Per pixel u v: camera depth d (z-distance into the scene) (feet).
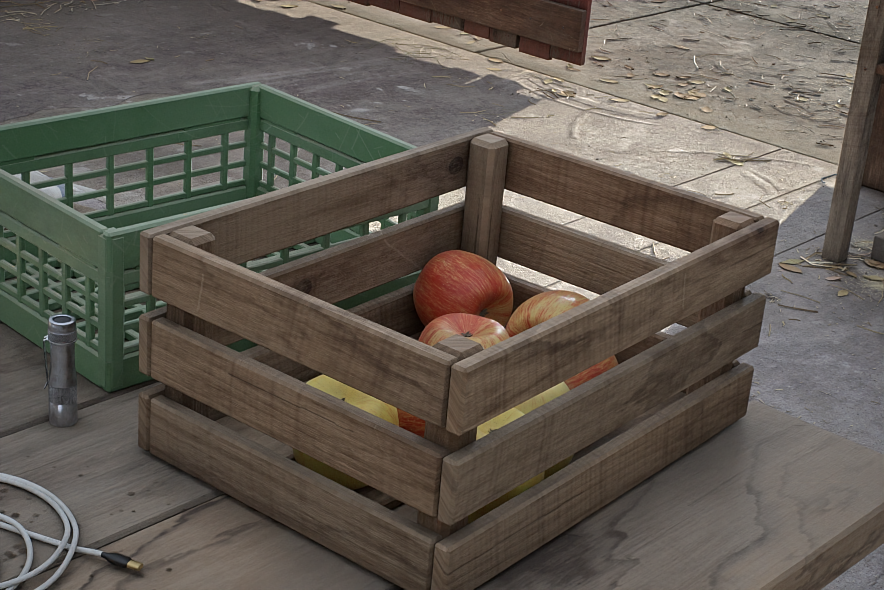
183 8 18.017
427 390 3.145
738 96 16.541
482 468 3.228
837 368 10.676
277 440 3.830
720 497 3.820
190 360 3.580
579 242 4.338
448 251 4.372
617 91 16.349
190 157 5.043
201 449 3.637
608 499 3.713
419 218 4.357
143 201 4.978
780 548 3.632
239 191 5.222
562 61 17.244
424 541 3.260
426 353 3.127
